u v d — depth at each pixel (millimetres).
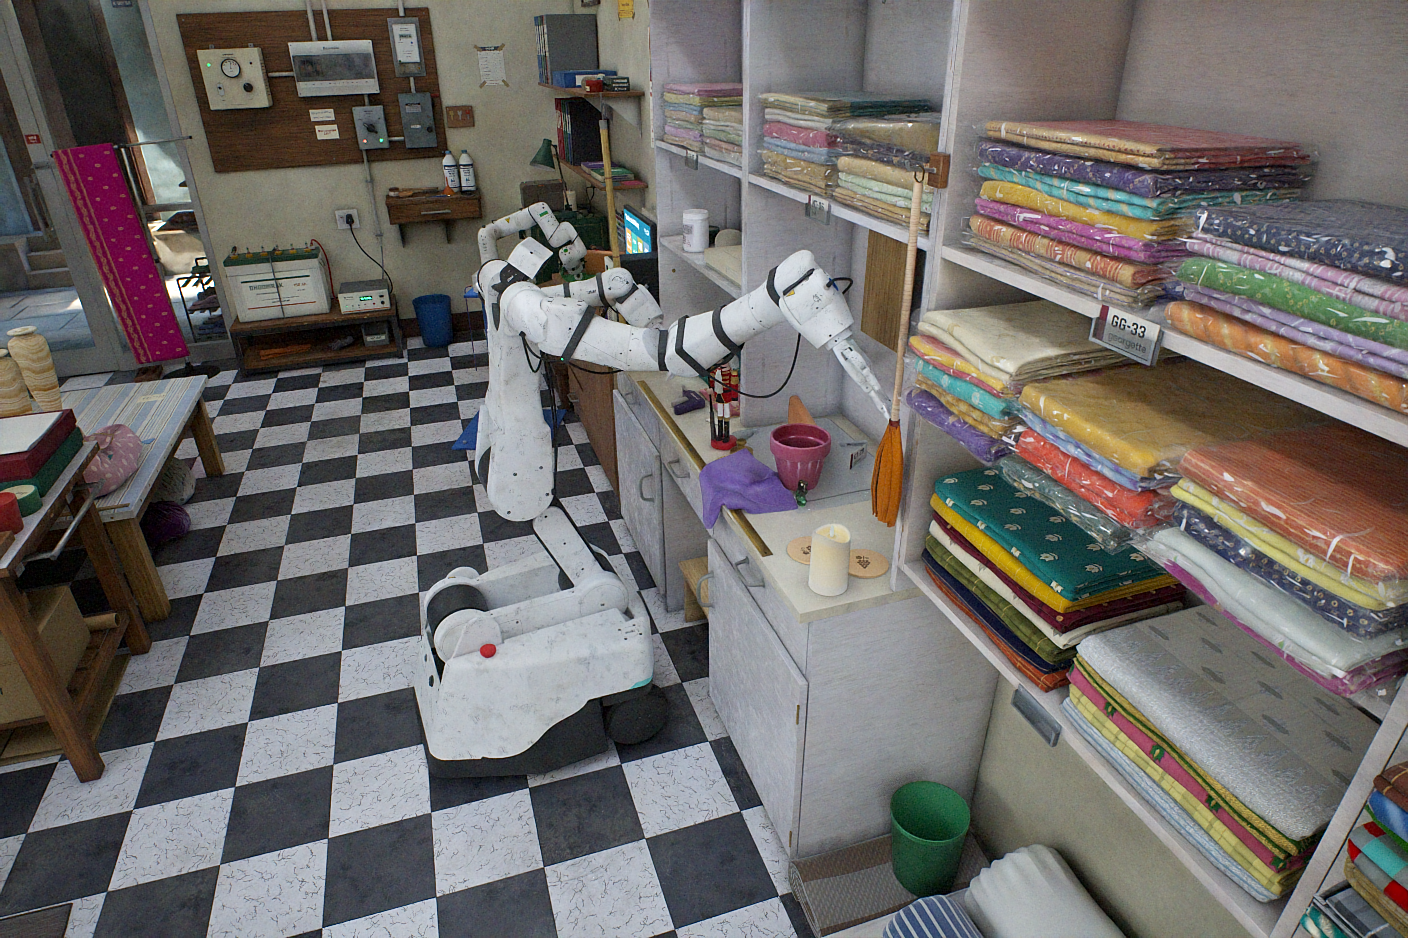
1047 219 1055
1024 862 1603
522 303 1687
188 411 3285
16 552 1867
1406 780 635
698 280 2906
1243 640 1115
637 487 2855
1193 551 847
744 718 2042
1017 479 1090
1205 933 1350
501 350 1826
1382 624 703
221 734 2323
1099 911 1529
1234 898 925
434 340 5228
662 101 2601
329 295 5173
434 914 1834
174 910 1839
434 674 2121
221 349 5109
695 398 2399
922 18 1684
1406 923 664
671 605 2792
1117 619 1210
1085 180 991
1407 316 667
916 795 1863
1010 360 1103
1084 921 1491
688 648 2639
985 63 1157
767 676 1815
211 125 4558
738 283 2213
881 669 1681
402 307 5349
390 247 5165
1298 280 758
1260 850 901
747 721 2021
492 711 2056
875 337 2016
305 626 2758
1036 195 1073
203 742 2296
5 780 2170
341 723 2361
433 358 5079
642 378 2607
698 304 2946
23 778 2176
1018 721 1774
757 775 2013
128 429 2865
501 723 2066
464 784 2163
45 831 2026
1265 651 1094
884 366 2069
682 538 2684
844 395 2305
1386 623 684
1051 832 1719
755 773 2027
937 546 1439
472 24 4768
